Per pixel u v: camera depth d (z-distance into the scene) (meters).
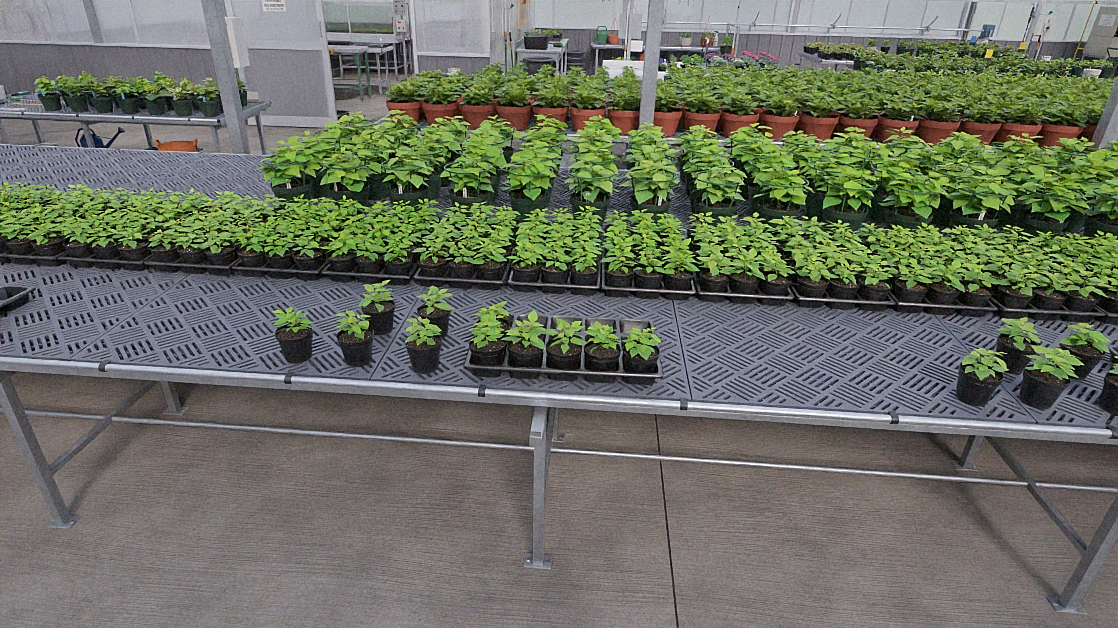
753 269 2.434
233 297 2.465
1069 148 3.720
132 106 5.538
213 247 2.581
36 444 2.279
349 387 1.973
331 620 2.090
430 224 2.928
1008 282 2.424
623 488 2.659
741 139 3.805
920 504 2.609
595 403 1.919
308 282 2.590
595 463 2.793
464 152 3.511
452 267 2.514
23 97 6.169
